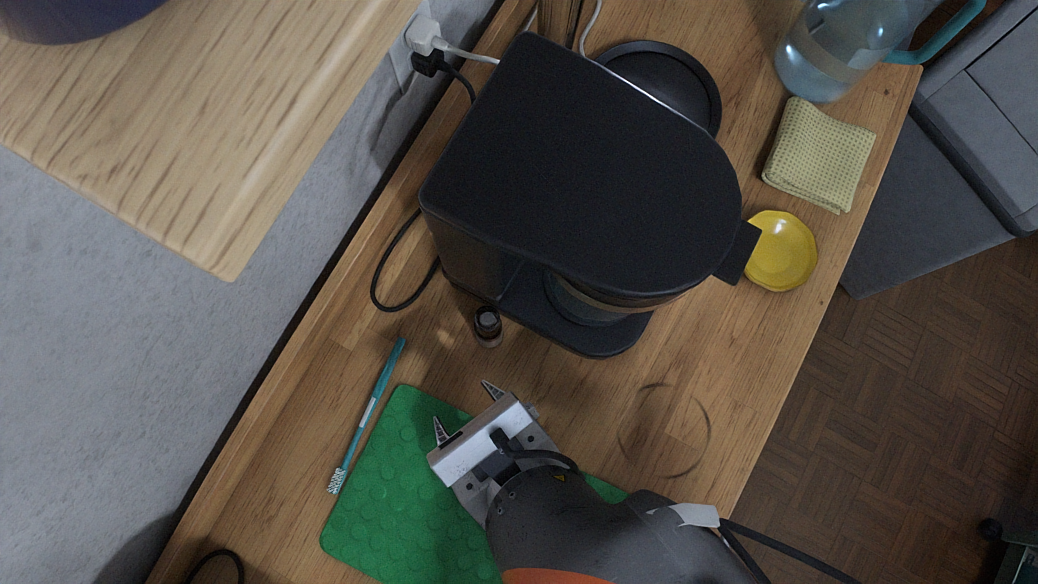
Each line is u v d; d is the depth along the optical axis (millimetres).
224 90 133
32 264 325
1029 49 923
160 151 131
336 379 721
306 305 721
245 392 684
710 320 728
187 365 540
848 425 1577
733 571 394
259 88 133
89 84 135
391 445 701
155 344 478
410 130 742
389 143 705
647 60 777
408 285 741
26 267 322
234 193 129
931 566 1501
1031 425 1564
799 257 733
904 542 1515
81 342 395
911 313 1632
